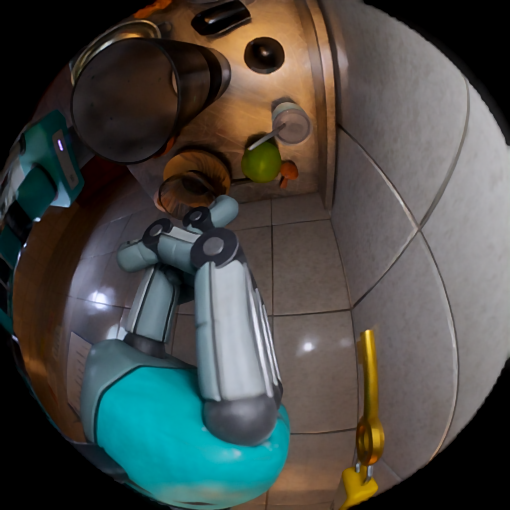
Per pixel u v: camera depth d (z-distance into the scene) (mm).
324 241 341
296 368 232
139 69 91
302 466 131
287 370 233
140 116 130
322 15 57
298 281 310
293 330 266
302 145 274
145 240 56
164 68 132
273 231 385
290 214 401
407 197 92
